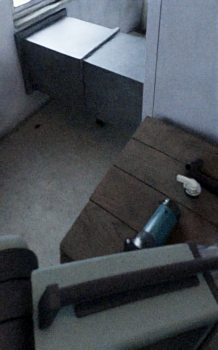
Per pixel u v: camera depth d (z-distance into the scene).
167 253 0.461
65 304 0.333
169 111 1.385
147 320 0.377
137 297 0.389
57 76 1.935
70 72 1.839
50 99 2.450
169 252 0.464
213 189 1.056
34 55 1.970
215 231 0.967
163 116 1.421
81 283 0.351
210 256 0.501
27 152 2.005
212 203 1.040
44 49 1.878
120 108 1.730
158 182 1.100
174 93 1.318
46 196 1.747
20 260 0.364
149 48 1.281
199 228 0.973
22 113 2.207
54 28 2.068
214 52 1.119
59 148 2.027
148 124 1.338
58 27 2.081
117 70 1.630
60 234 1.579
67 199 1.729
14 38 1.932
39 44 1.884
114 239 0.944
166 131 1.304
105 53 1.782
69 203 1.709
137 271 0.388
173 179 1.111
